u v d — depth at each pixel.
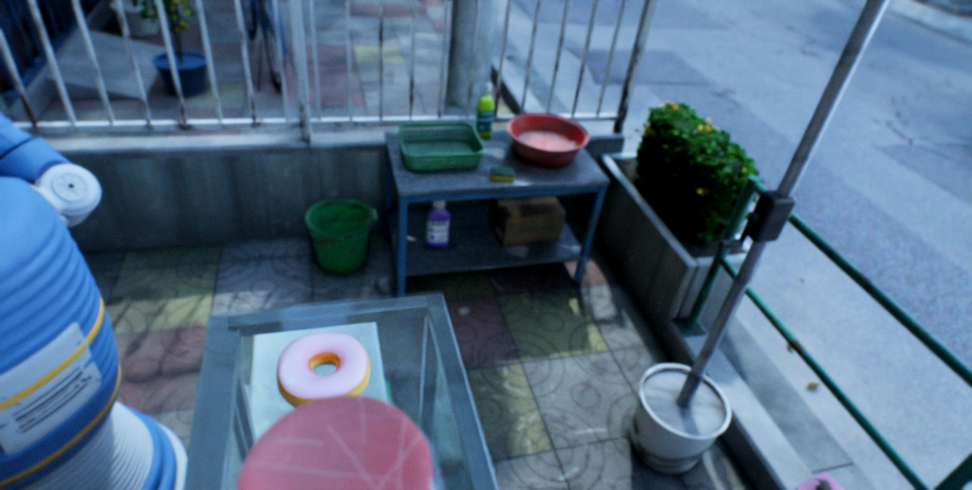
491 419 2.139
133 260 2.592
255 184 2.628
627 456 2.079
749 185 2.040
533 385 2.286
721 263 2.218
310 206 2.771
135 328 2.289
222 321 0.671
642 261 2.666
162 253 2.650
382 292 2.608
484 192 2.345
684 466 2.008
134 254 2.624
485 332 2.484
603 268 2.924
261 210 2.715
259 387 1.281
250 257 2.695
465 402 0.619
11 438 1.163
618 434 2.149
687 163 2.411
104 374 1.341
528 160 2.483
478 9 2.469
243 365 2.206
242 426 0.771
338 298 2.547
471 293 2.669
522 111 2.822
